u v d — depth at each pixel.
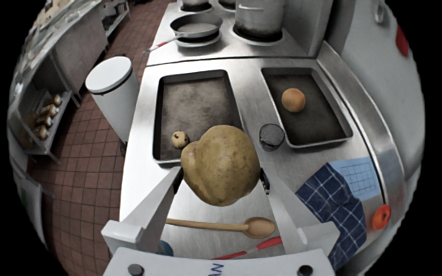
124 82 1.054
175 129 0.516
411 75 0.241
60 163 1.383
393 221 0.265
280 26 0.768
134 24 3.201
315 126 0.513
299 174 0.429
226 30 0.882
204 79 0.641
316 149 0.469
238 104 0.570
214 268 0.054
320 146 0.474
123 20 3.470
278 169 0.440
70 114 1.783
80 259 0.866
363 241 0.278
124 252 0.057
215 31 0.782
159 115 0.538
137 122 0.536
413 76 0.229
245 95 0.593
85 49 1.847
